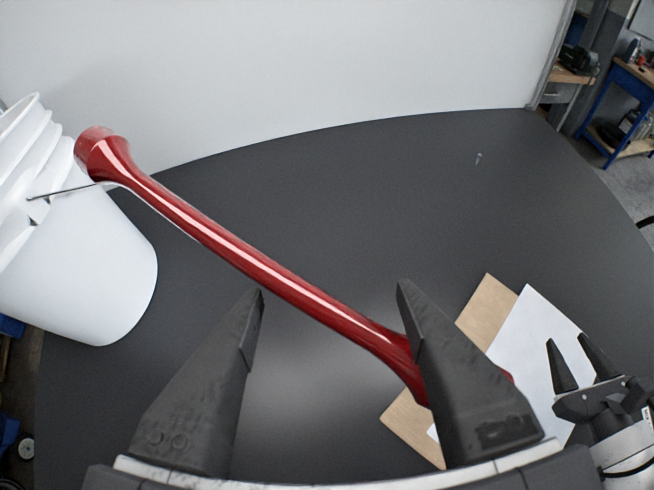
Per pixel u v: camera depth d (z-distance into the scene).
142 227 0.549
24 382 1.100
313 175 0.579
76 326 0.316
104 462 0.285
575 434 0.256
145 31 0.368
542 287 0.395
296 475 0.289
